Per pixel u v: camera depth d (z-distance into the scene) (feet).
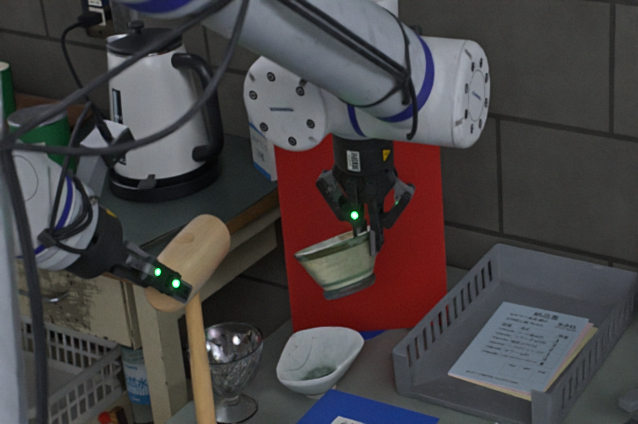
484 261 6.642
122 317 6.315
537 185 6.651
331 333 6.136
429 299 6.403
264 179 6.908
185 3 2.686
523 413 5.732
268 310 8.042
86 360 8.670
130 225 6.465
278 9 3.007
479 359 6.136
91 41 7.949
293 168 6.071
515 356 6.146
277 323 8.044
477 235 6.975
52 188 4.211
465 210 6.954
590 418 5.701
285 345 6.008
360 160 4.786
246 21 2.959
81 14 7.905
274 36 3.085
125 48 6.510
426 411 5.805
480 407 5.789
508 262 6.769
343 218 5.061
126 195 6.716
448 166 6.903
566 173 6.533
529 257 6.692
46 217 4.197
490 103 6.613
